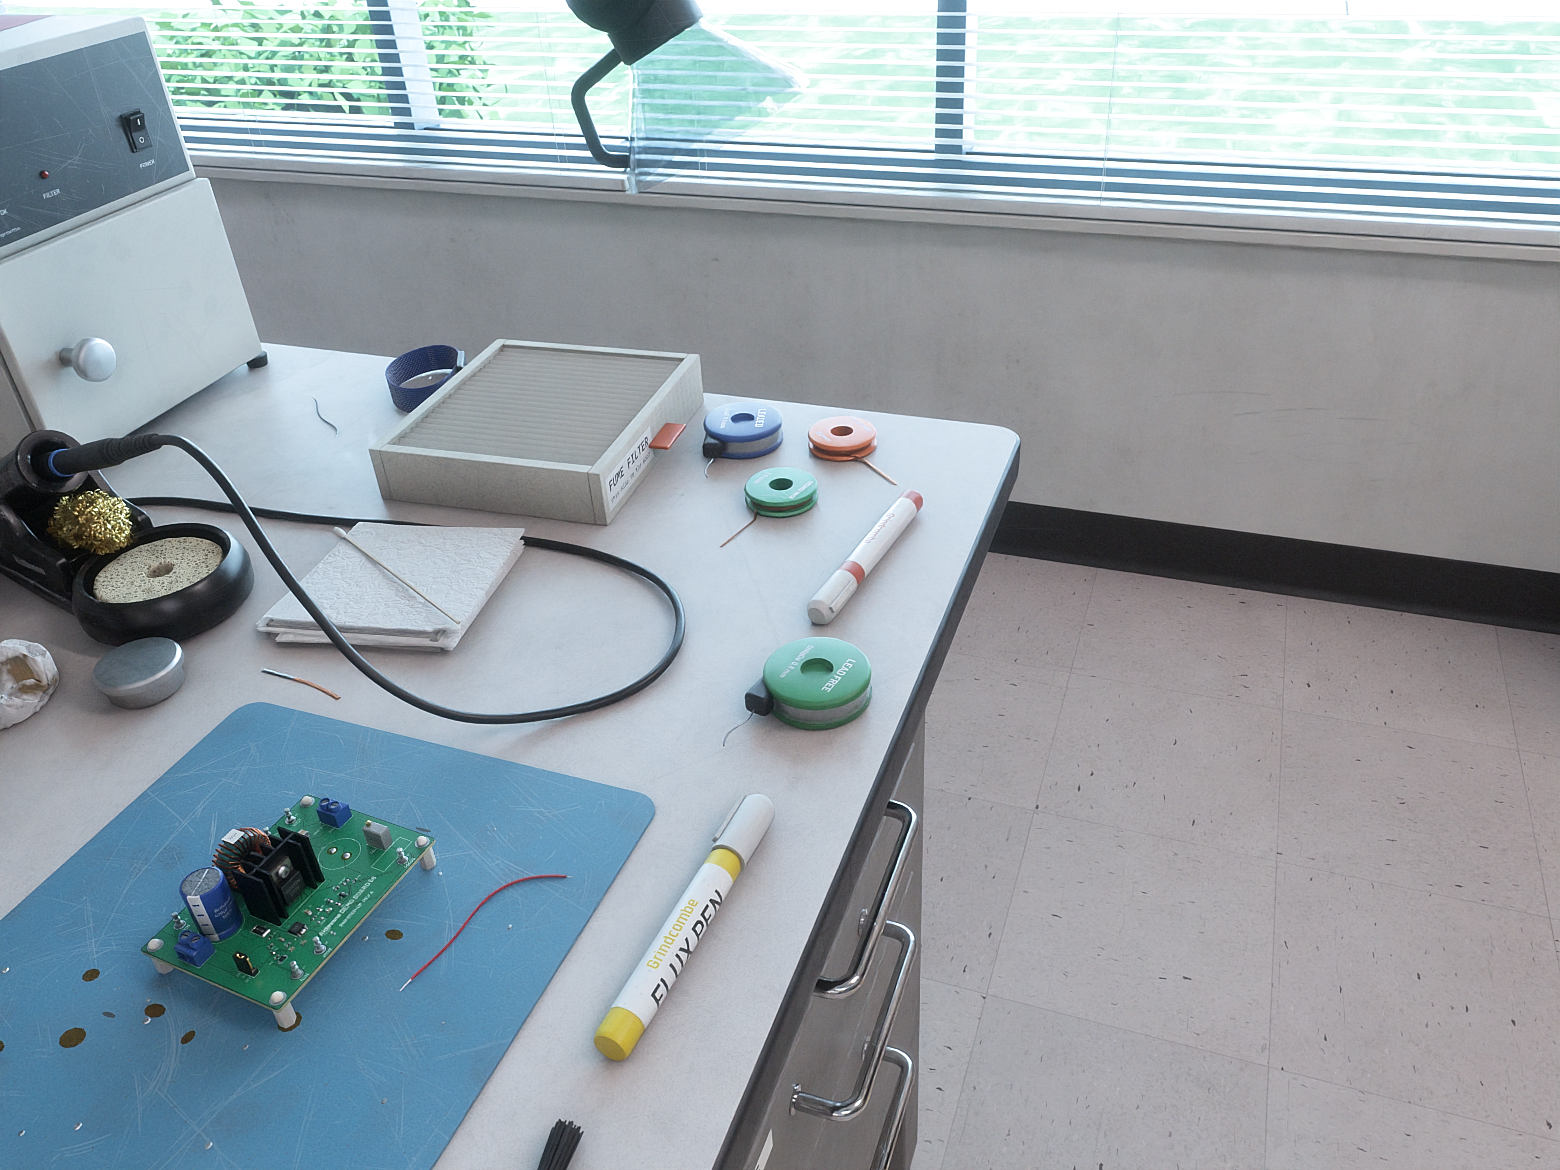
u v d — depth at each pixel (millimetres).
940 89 1847
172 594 638
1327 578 1972
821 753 556
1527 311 1659
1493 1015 1343
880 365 2038
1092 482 2024
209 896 452
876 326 2001
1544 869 1507
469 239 2178
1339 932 1445
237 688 618
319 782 555
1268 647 1893
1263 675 1838
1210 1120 1260
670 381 808
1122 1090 1292
